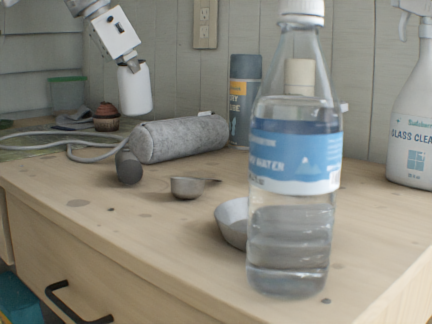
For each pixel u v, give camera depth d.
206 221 0.457
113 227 0.433
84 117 1.147
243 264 0.362
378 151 0.730
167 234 0.421
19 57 1.184
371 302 0.299
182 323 0.356
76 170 0.645
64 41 1.289
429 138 0.552
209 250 0.388
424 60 0.550
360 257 0.374
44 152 0.750
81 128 0.987
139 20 1.117
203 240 0.409
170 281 0.343
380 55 0.696
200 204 0.509
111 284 0.428
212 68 0.965
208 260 0.369
